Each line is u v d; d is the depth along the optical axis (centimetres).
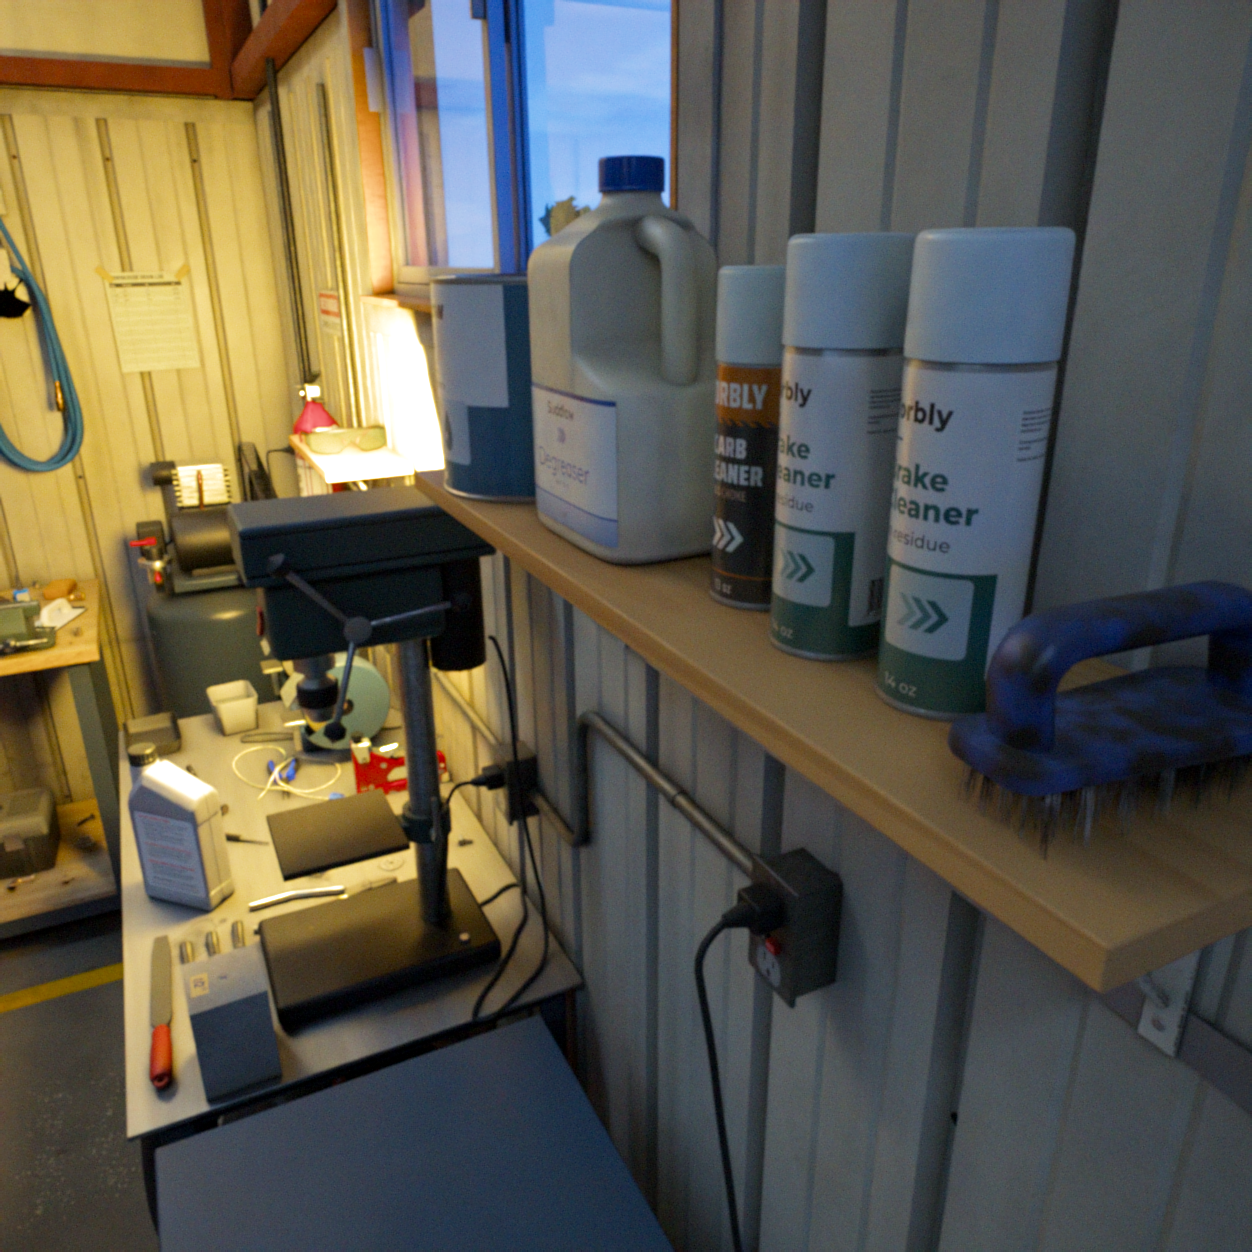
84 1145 215.7
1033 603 56.9
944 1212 74.0
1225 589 37.6
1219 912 33.1
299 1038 130.8
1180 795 39.4
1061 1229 63.1
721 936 100.1
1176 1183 54.7
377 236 184.7
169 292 290.6
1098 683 41.0
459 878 158.3
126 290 285.7
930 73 57.3
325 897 159.7
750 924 78.3
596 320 67.8
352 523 118.4
